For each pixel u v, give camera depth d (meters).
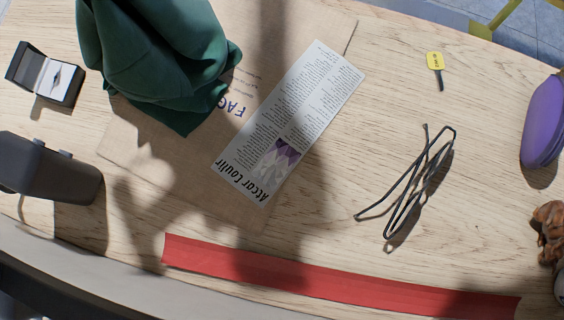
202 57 0.418
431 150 0.452
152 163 0.445
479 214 0.440
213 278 0.428
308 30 0.472
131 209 0.439
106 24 0.288
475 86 0.466
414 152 0.452
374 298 0.423
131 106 0.455
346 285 0.425
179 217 0.438
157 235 0.435
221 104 0.456
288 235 0.436
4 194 0.440
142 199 0.441
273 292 0.425
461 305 0.420
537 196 0.444
